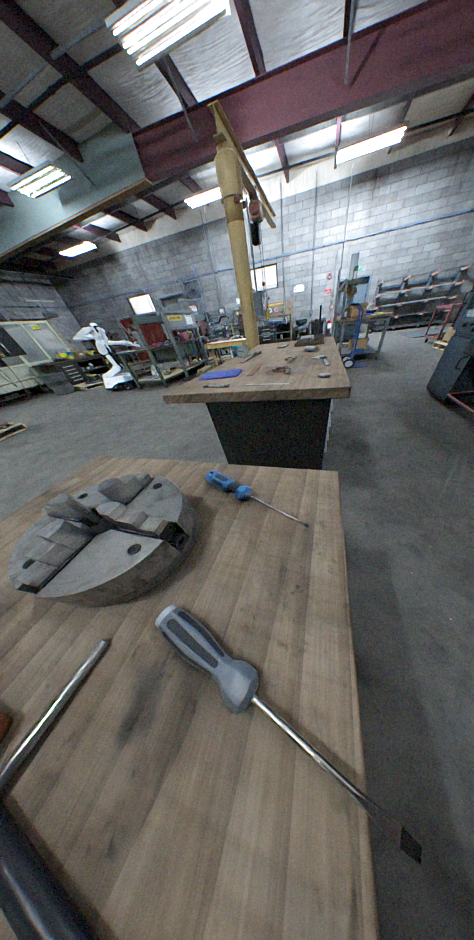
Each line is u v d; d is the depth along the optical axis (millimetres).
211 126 3714
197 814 128
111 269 8601
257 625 204
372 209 5922
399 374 3025
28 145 3980
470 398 1901
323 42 3088
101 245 8086
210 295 8450
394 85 3089
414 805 446
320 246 6668
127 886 114
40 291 9245
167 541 247
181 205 6679
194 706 165
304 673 172
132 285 8861
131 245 7863
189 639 183
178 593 238
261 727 152
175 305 9044
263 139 3687
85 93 3200
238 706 148
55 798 139
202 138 3829
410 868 397
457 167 5149
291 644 189
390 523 1018
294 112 3431
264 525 302
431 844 412
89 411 3499
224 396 700
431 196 5539
